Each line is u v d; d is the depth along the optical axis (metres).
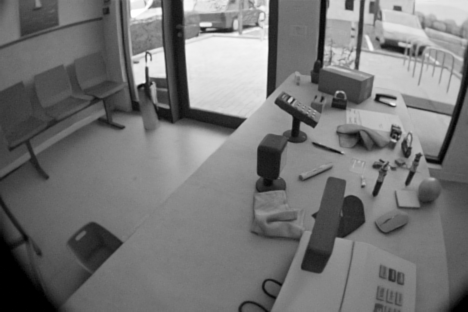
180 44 2.410
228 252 0.511
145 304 0.357
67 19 2.034
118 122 2.651
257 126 1.076
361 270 0.361
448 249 1.053
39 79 1.780
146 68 2.207
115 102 2.975
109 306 0.328
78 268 0.958
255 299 0.398
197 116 2.689
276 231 0.550
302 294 0.329
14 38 1.460
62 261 0.960
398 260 0.395
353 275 0.354
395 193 0.664
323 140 0.972
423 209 0.585
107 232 1.066
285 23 1.786
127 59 2.682
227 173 0.785
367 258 0.385
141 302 0.359
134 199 1.582
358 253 0.399
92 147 2.142
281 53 1.894
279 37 1.848
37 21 1.670
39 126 1.555
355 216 0.600
